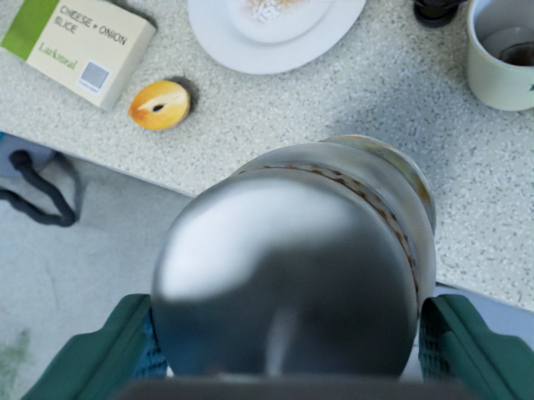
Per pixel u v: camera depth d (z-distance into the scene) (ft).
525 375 0.301
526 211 1.289
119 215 4.656
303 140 1.539
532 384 0.293
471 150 1.362
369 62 1.508
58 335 4.661
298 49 1.535
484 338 0.342
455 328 0.363
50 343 4.676
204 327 0.388
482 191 1.335
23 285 4.908
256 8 1.661
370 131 1.470
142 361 0.376
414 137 1.422
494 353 0.324
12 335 4.848
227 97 1.660
